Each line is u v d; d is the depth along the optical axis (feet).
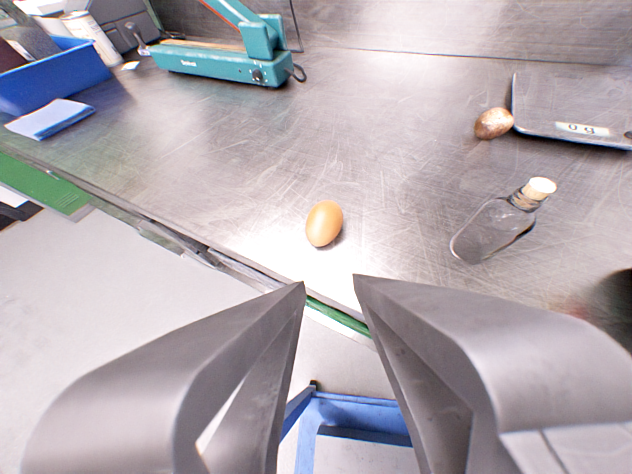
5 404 3.105
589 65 1.407
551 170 0.921
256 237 0.844
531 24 1.388
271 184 1.010
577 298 0.631
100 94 1.776
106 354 3.368
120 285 4.028
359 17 1.734
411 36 1.685
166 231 2.363
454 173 0.957
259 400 0.189
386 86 1.475
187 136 1.309
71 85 1.781
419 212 0.851
